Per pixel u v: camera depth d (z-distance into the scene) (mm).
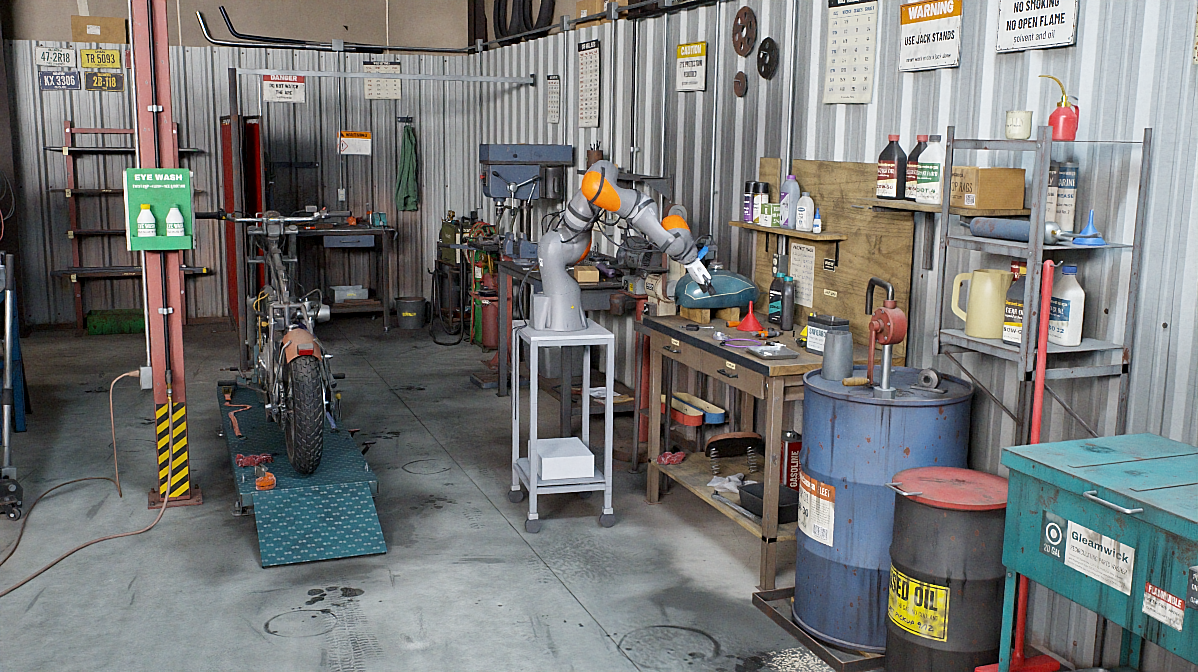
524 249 7295
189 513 5182
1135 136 3342
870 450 3723
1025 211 3662
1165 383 3305
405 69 10510
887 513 3741
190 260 10096
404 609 4179
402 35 10595
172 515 5152
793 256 5134
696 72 6018
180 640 3899
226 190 9152
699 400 5893
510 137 9387
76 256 9689
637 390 5824
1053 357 3689
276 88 10104
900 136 4397
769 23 5345
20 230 9584
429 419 6933
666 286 5588
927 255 4205
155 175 4986
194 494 5414
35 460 5965
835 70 4785
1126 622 2681
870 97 4552
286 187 10308
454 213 10190
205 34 9877
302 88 10182
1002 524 3343
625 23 6974
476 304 9170
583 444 5244
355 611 4155
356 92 10387
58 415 6896
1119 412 3385
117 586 4349
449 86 10678
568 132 7972
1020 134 3457
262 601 4231
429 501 5397
